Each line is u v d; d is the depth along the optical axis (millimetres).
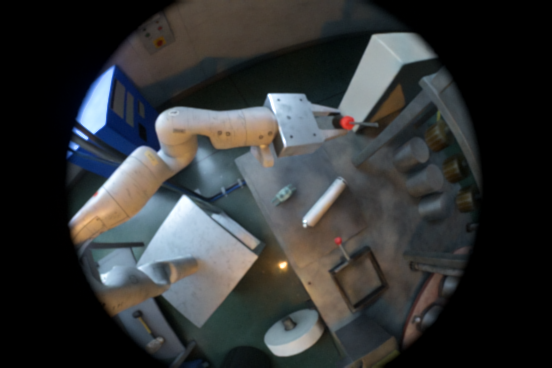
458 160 451
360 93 634
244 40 1504
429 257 517
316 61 1887
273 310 1367
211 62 1568
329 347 1273
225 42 1427
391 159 787
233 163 1629
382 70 474
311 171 764
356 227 715
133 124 1080
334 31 1818
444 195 597
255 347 1284
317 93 1782
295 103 384
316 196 743
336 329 635
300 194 745
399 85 522
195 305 744
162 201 1562
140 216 1532
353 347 473
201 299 752
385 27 1941
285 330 1051
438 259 467
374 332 488
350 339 526
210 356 1252
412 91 657
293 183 754
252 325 1336
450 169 484
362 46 1980
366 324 560
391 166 780
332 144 802
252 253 799
